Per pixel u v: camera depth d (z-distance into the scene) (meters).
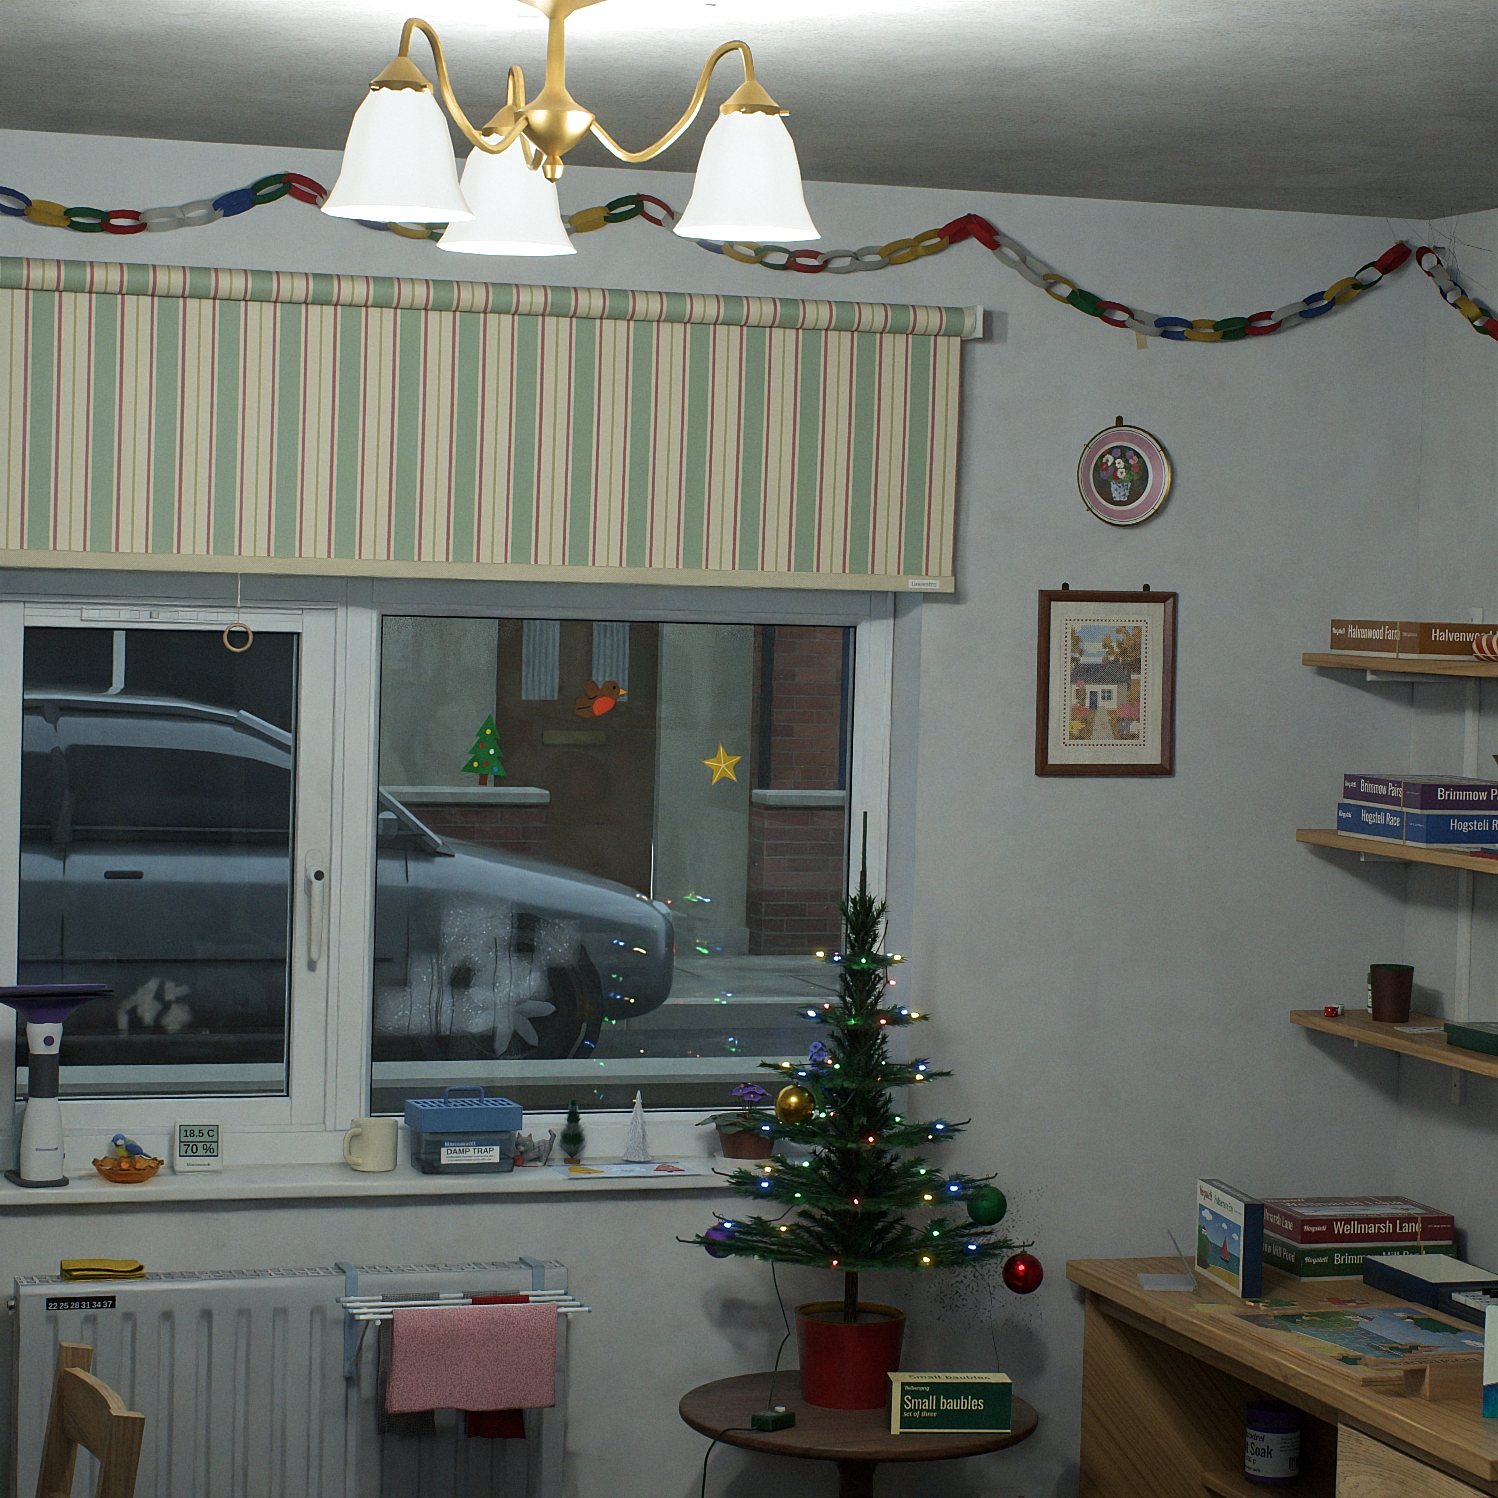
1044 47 4.189
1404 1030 5.639
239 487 5.321
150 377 5.269
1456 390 5.862
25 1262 5.344
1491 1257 5.719
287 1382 5.359
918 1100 5.758
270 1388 5.352
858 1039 5.369
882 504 5.623
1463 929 5.790
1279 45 4.124
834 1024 5.316
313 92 4.759
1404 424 5.960
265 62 4.492
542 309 5.402
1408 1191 5.977
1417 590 5.976
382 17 4.103
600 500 5.487
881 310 5.560
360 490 5.375
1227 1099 5.921
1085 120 4.824
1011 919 5.791
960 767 5.752
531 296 5.390
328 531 5.365
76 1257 5.366
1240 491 5.876
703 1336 5.668
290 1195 5.426
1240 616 5.887
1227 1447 5.873
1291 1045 5.952
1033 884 5.800
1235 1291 5.548
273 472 5.333
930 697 5.731
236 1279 5.337
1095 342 5.787
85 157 5.293
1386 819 5.615
